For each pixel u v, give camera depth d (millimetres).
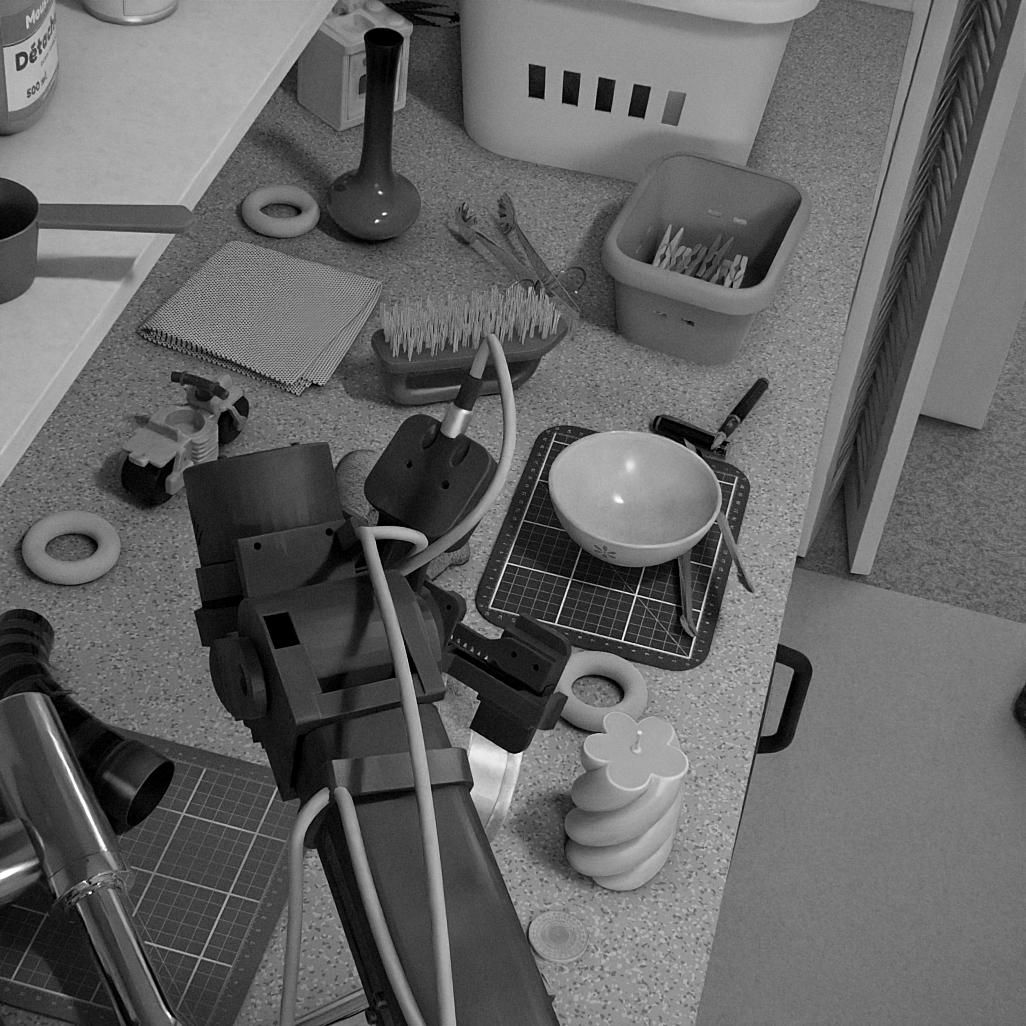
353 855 678
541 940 1240
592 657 1405
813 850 2471
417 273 1752
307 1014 1149
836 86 2069
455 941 678
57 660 1375
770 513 1563
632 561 1446
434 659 738
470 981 670
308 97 1922
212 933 1220
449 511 854
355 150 1887
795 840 2480
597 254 1801
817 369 1707
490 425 1608
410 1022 646
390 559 867
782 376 1695
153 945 1210
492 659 901
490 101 1867
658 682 1417
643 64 1797
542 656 891
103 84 1124
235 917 1231
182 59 1152
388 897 683
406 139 1910
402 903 683
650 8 1754
